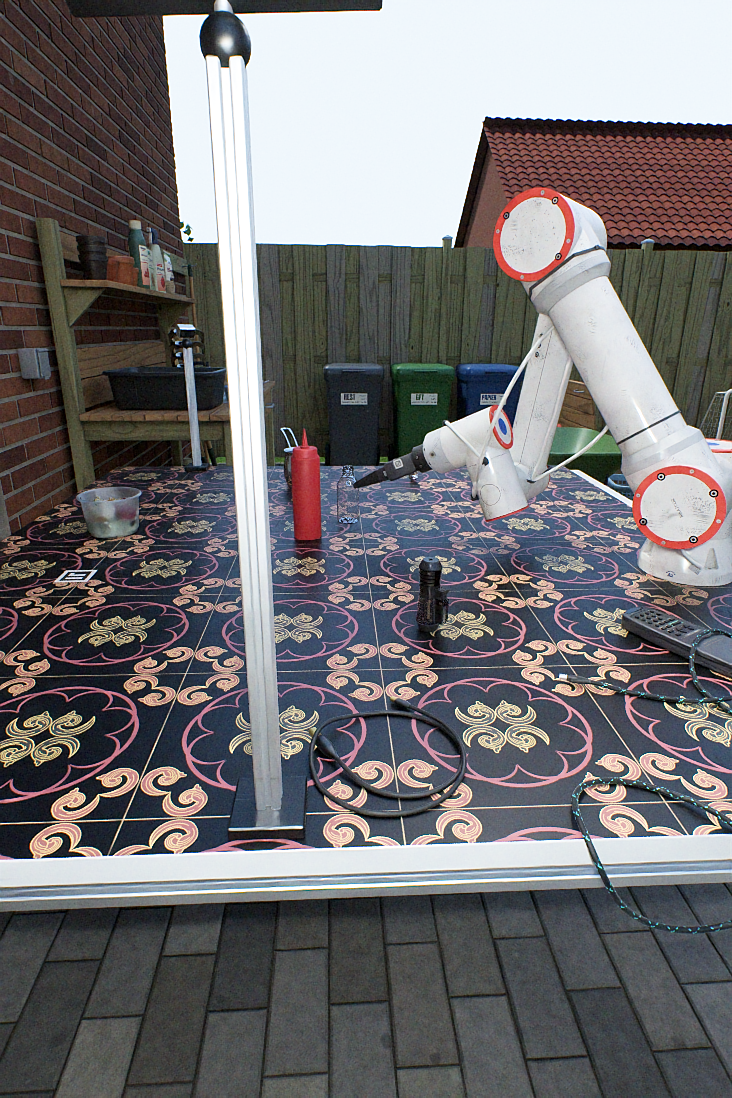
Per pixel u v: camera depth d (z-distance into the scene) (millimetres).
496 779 553
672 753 589
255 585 438
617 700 673
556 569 1040
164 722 629
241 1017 1099
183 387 2121
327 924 1275
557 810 518
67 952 1210
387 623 844
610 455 2986
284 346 5271
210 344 5229
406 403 4944
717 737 613
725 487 827
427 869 491
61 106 2094
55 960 1198
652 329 5413
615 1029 1085
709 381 5580
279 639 798
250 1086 999
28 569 1020
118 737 605
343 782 548
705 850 500
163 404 2144
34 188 1898
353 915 1292
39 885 475
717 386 5600
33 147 1891
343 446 5055
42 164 1952
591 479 1684
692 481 821
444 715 644
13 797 527
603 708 658
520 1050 1054
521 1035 1076
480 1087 1000
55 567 1029
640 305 5304
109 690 683
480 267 5139
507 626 839
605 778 547
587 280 849
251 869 481
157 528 1233
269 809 500
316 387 5403
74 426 2064
